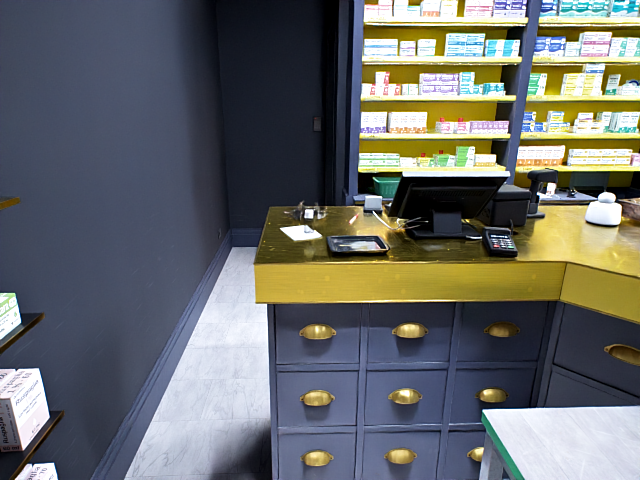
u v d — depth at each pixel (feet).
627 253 4.472
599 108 10.611
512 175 10.038
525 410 3.297
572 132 10.291
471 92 9.546
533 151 10.012
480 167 10.015
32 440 2.986
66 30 4.753
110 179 5.774
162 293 7.880
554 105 10.541
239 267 13.604
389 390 4.771
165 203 8.082
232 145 14.414
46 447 4.343
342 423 4.882
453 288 4.289
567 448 2.948
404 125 9.702
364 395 4.761
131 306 6.454
